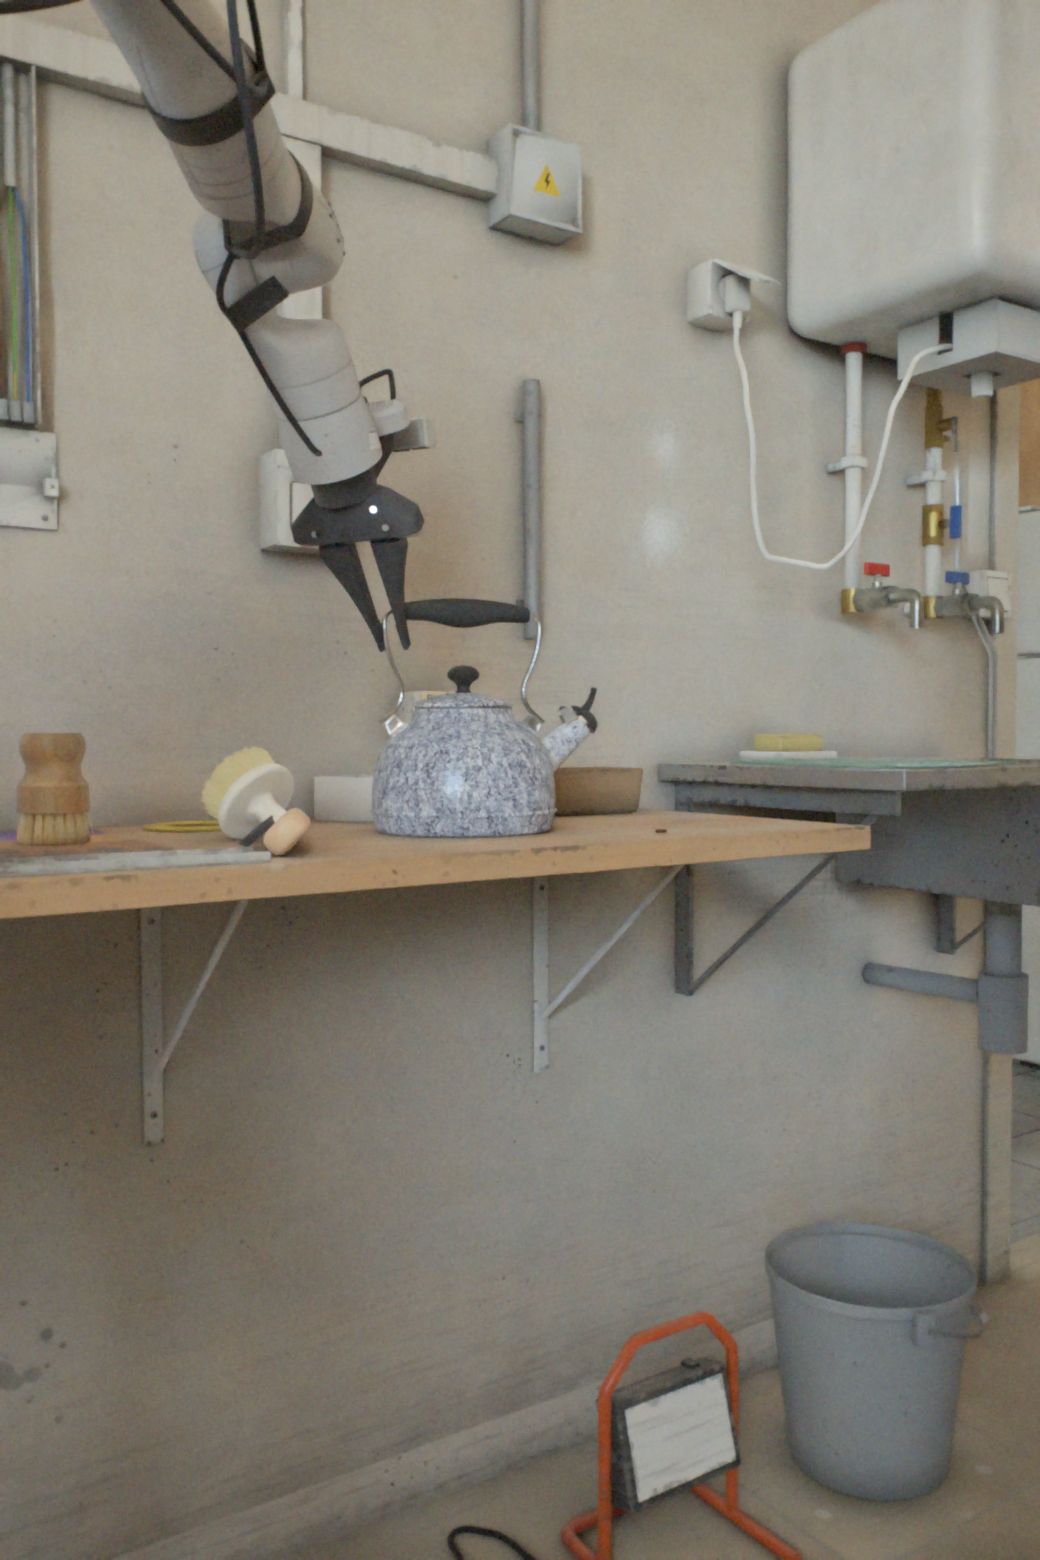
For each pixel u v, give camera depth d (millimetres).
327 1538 1374
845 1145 1821
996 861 1476
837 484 1770
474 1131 1464
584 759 1537
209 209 832
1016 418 1976
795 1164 1765
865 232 1556
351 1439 1387
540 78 1471
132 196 1213
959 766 1357
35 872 794
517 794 1073
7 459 1154
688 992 1605
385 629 1108
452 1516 1420
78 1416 1220
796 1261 1622
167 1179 1262
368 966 1381
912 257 1497
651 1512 1425
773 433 1698
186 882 815
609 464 1545
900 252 1512
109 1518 1240
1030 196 1465
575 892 1536
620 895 1575
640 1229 1610
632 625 1573
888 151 1523
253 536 1292
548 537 1497
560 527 1507
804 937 1761
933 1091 1929
